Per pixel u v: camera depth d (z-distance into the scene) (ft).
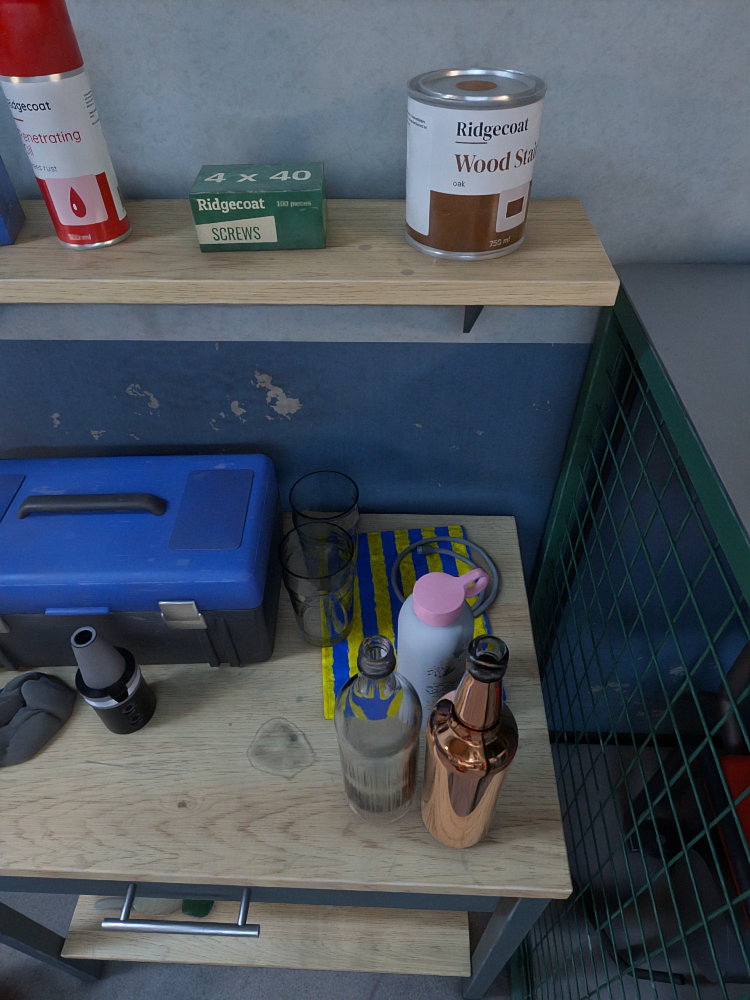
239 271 1.722
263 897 2.354
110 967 4.172
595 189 2.077
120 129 2.006
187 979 4.120
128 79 1.907
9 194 1.894
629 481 2.997
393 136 1.989
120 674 2.199
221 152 2.042
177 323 2.492
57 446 2.984
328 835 2.114
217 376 2.664
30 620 2.306
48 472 2.540
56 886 2.361
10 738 2.289
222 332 2.513
